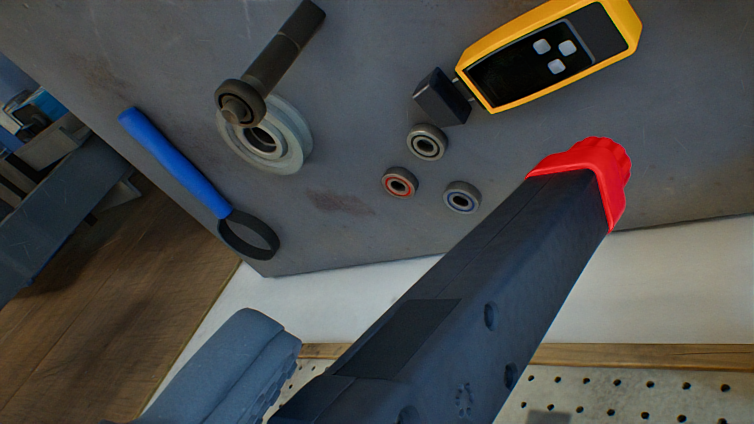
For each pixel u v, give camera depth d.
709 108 0.464
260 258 0.925
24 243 0.955
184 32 0.633
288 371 0.095
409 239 0.764
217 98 0.475
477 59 0.479
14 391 1.473
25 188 1.195
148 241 1.644
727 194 0.519
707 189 0.523
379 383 0.092
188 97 0.717
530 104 0.526
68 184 1.011
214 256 1.264
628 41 0.420
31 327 1.784
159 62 0.688
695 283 0.528
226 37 0.613
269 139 0.705
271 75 0.489
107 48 0.706
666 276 0.551
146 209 1.902
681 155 0.507
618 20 0.411
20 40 0.765
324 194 0.762
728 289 0.505
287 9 0.553
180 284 1.275
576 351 0.516
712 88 0.451
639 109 0.489
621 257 0.597
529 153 0.571
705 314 0.503
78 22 0.690
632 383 0.473
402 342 0.103
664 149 0.509
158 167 0.878
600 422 0.468
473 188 0.634
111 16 0.659
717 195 0.524
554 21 0.431
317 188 0.757
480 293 0.111
